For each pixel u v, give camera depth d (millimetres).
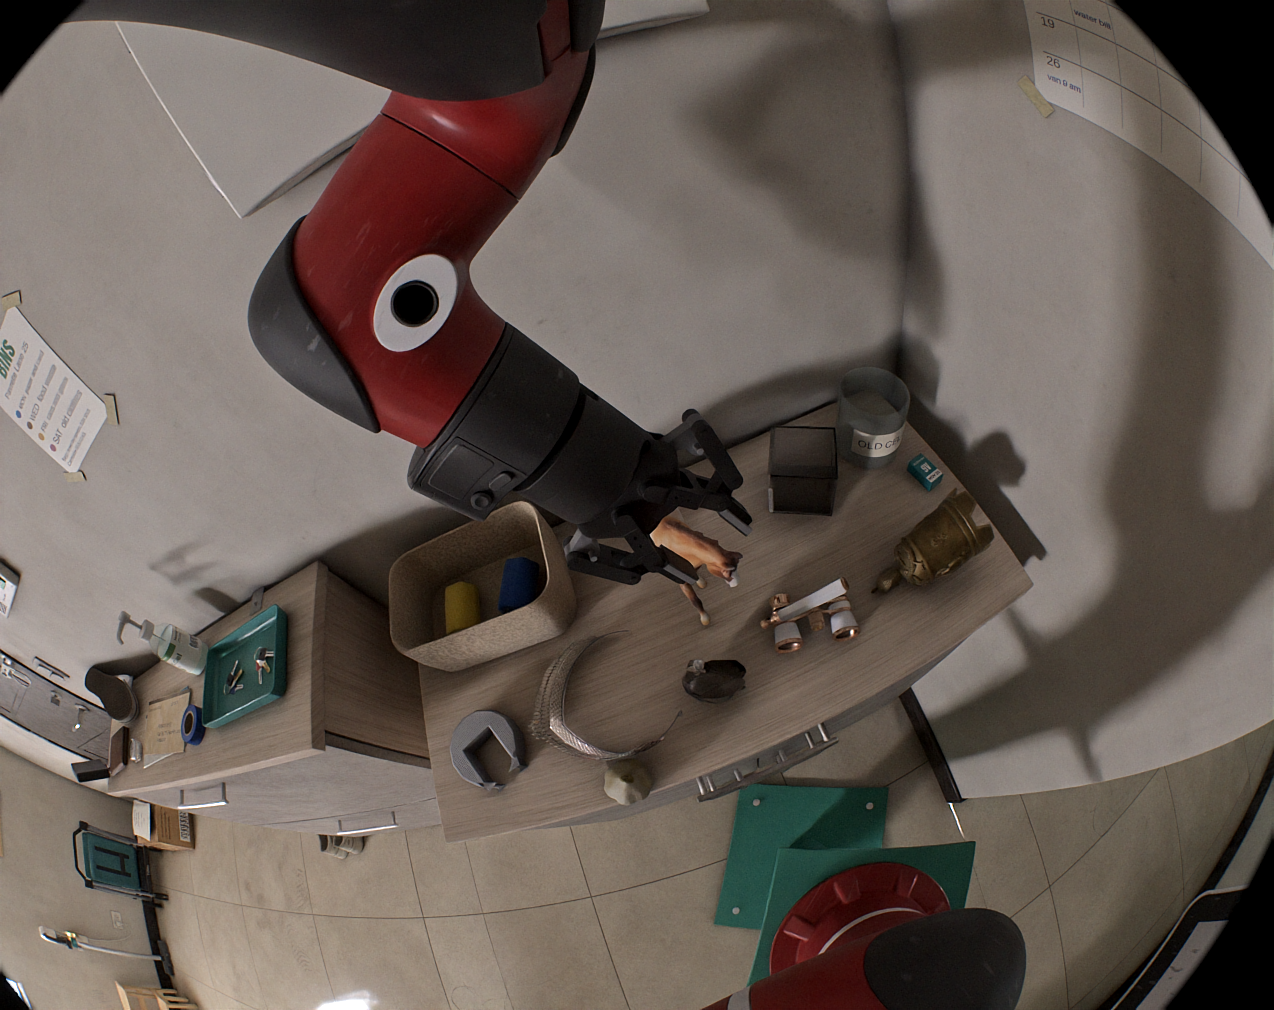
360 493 516
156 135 139
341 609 577
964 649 667
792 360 541
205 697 478
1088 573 323
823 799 965
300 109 152
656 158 315
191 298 269
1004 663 542
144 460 358
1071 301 230
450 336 191
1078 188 147
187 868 1354
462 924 1040
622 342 465
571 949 934
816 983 115
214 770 432
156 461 367
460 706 548
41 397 223
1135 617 247
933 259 396
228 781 505
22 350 172
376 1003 891
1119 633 276
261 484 453
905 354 556
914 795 884
